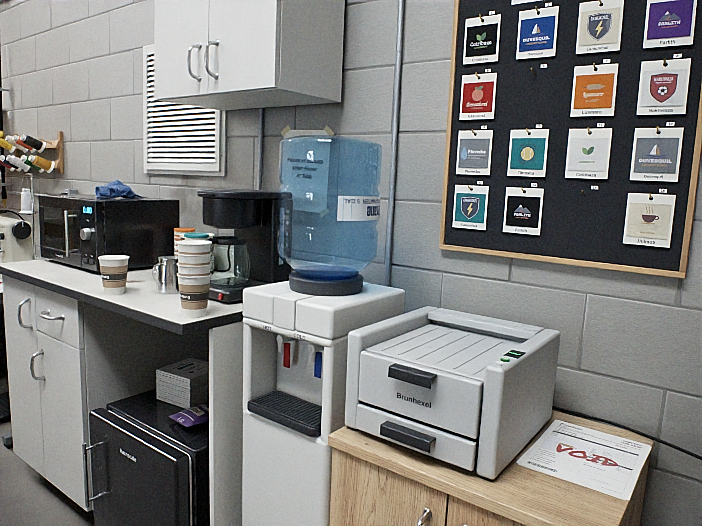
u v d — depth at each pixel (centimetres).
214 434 148.7
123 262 163.8
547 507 97.3
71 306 175.9
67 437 187.5
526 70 138.4
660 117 121.2
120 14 248.0
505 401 103.7
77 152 283.2
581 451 118.4
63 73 285.0
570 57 131.6
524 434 116.7
